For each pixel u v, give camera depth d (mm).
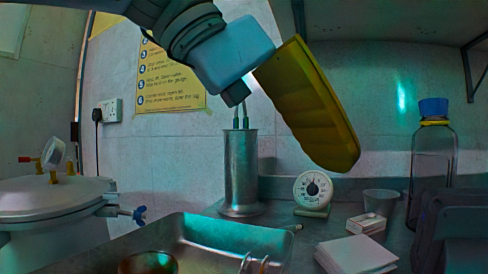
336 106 187
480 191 109
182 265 214
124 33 681
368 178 400
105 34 733
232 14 518
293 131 269
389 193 343
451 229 104
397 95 381
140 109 642
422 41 331
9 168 479
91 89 765
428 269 112
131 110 662
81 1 110
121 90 682
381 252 179
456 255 88
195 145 570
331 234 280
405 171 379
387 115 393
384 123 397
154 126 623
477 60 277
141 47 640
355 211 359
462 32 235
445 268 89
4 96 451
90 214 318
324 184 360
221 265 218
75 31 735
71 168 389
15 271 174
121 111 678
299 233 297
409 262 167
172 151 600
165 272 181
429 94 349
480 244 79
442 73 329
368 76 405
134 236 202
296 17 334
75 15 712
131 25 667
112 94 703
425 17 243
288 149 481
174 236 264
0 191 205
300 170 472
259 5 490
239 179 388
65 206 254
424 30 286
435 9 210
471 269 73
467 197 110
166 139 607
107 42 724
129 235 196
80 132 805
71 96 772
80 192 317
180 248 254
